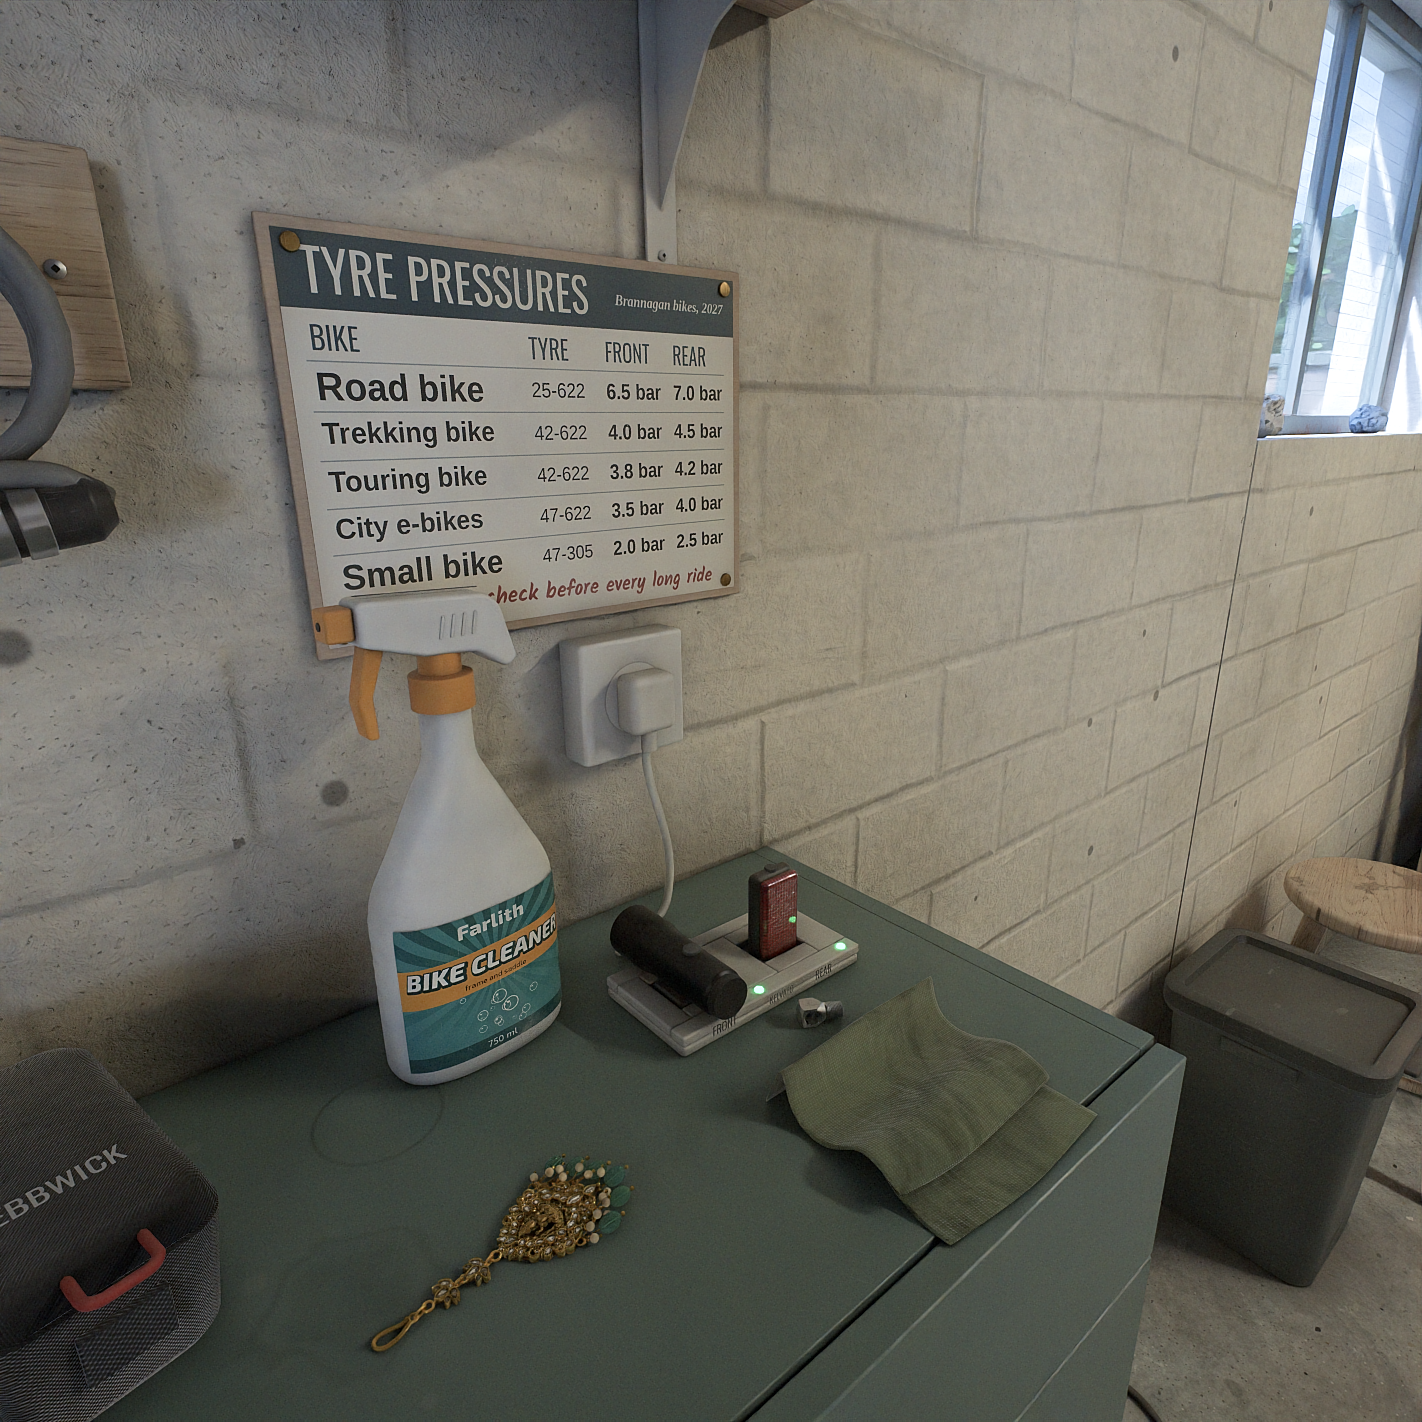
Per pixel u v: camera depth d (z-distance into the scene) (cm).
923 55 68.8
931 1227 40.4
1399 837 246.2
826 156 64.9
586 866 65.5
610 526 59.5
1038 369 87.7
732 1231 40.4
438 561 52.4
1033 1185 42.9
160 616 44.6
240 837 49.4
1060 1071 50.2
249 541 46.4
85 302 38.4
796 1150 44.9
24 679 41.6
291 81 43.0
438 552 52.3
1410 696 217.4
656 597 63.2
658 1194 42.4
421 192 47.9
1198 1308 129.8
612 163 54.5
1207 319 107.7
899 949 62.0
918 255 73.4
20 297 32.7
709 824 72.7
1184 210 98.6
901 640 83.5
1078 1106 47.5
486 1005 49.6
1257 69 101.9
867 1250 39.4
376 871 55.0
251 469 45.7
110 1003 47.1
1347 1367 121.5
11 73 36.8
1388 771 220.3
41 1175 34.4
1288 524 139.9
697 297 59.8
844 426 72.3
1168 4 87.9
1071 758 110.8
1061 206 84.2
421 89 46.8
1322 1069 119.9
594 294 55.0
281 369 45.0
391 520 50.1
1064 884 117.5
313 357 45.8
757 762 74.7
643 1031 53.8
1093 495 99.9
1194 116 95.6
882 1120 45.6
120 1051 47.9
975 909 103.9
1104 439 98.7
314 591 48.4
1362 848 221.0
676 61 53.0
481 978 49.0
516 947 50.2
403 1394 33.7
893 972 59.4
